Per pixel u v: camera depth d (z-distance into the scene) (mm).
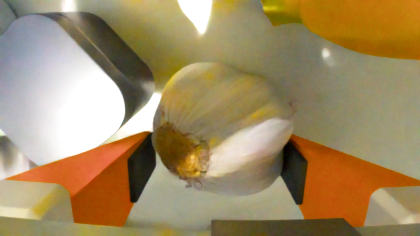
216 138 83
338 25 51
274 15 84
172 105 87
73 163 69
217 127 83
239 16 113
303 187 85
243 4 111
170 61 123
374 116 119
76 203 51
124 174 81
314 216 75
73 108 93
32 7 123
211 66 90
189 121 85
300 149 92
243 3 111
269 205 142
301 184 85
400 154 123
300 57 115
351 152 126
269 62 118
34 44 87
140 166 92
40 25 84
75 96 91
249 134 83
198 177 91
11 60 90
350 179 60
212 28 116
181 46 120
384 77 113
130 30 121
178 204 149
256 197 141
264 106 86
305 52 114
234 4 111
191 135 85
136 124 136
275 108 87
